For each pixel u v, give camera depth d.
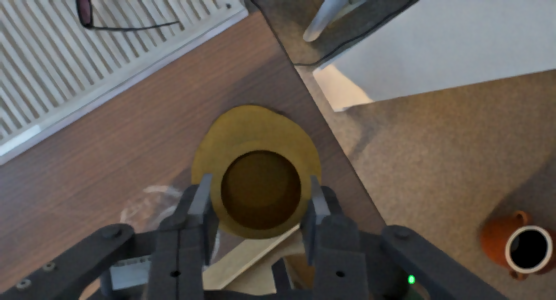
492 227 1.049
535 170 1.120
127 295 0.100
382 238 0.101
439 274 0.085
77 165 0.305
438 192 1.093
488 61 0.361
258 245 0.286
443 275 0.085
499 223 1.039
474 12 0.342
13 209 0.303
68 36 0.563
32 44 0.559
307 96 0.320
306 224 0.127
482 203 1.112
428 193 1.090
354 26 1.015
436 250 0.095
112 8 0.566
